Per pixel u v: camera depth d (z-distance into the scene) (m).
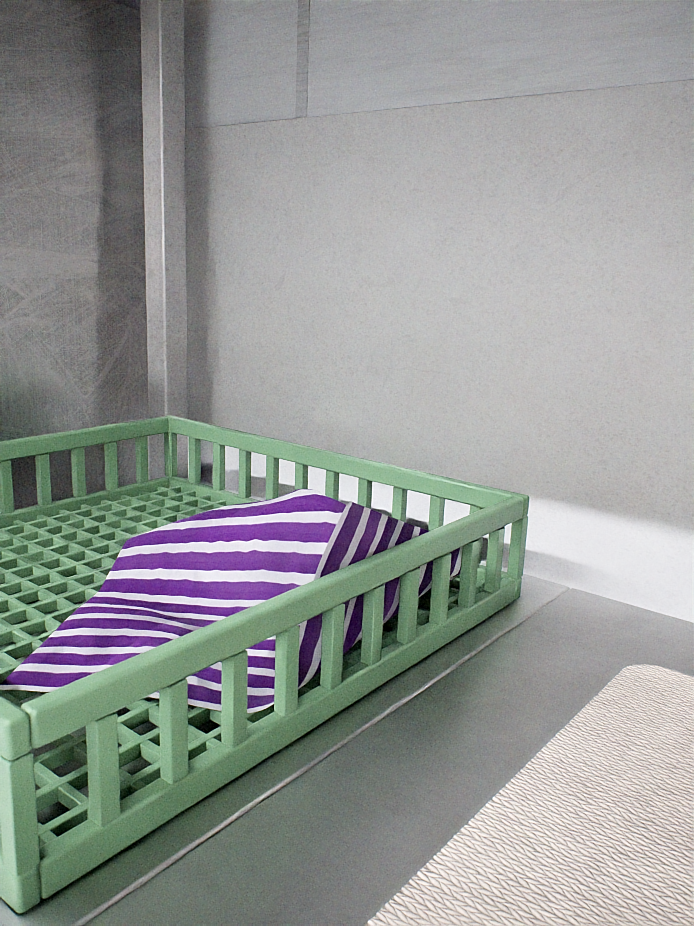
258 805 0.454
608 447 0.792
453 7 0.814
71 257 1.022
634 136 0.729
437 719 0.547
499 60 0.793
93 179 1.027
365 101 0.896
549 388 0.820
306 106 0.946
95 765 0.393
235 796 0.460
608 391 0.783
